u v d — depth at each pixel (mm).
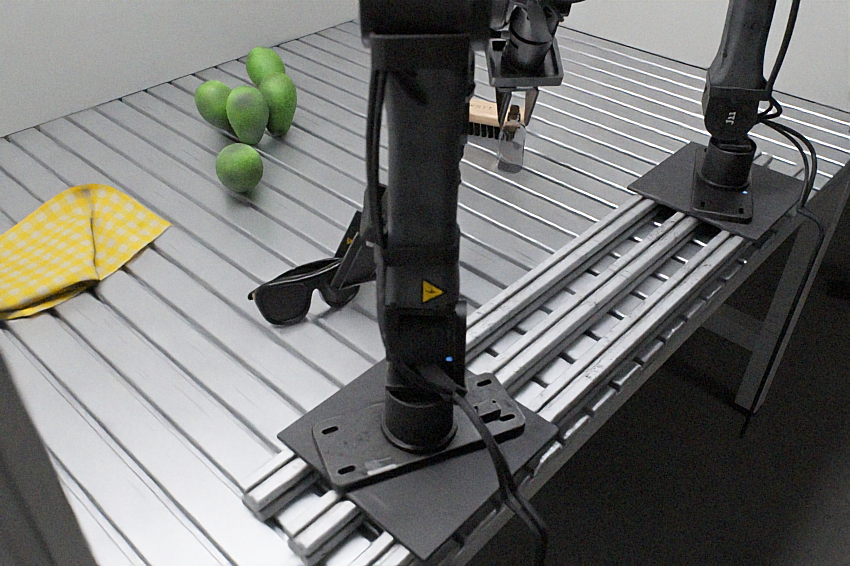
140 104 1326
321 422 698
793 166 1177
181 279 938
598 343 810
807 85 1358
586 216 1062
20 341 860
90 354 832
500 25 971
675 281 896
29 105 1236
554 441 743
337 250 909
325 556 642
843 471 1594
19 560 300
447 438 677
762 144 1233
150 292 936
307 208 1080
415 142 541
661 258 963
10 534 301
